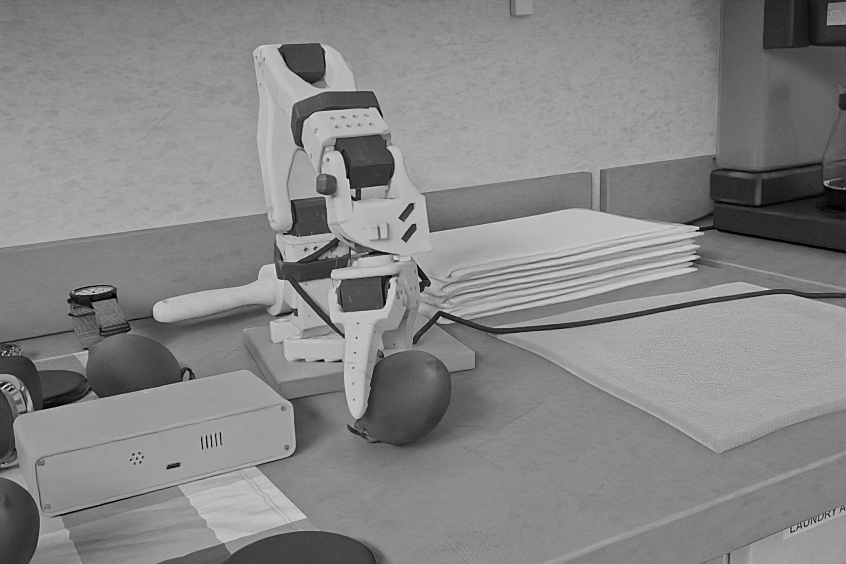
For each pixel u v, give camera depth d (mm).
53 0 898
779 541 631
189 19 965
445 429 659
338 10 1043
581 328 861
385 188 1114
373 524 532
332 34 1045
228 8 982
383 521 535
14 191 912
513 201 1186
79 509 561
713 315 882
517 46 1170
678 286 1007
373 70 1078
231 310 996
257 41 1004
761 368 737
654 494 552
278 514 547
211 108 993
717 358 765
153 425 579
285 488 581
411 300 633
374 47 1073
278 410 615
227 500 568
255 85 1012
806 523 641
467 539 511
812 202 1221
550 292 968
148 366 667
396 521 534
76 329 894
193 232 987
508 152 1192
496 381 749
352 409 591
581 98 1234
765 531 569
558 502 547
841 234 1101
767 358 759
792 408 652
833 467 591
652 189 1300
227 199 1020
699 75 1331
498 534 515
